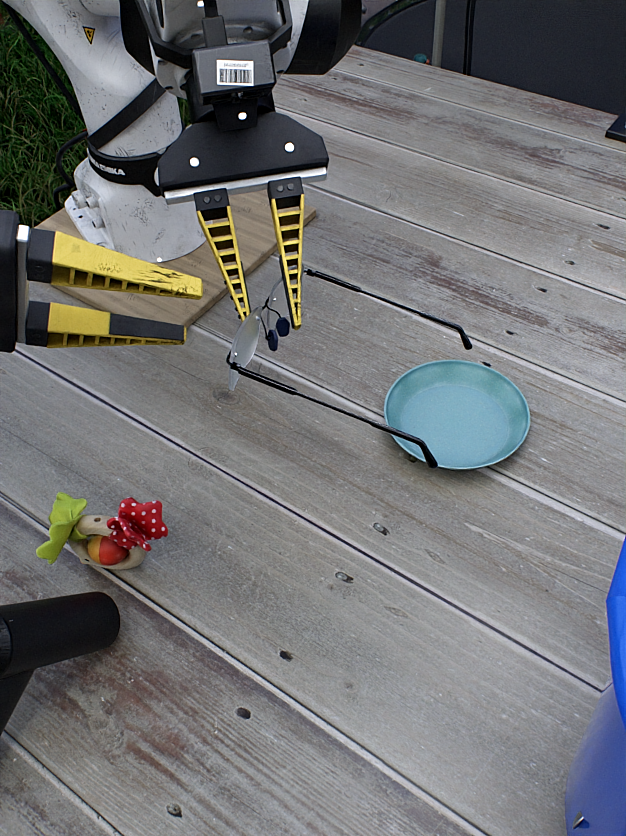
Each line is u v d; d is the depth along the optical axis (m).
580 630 0.660
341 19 0.575
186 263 0.988
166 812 0.583
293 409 0.837
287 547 0.727
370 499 0.757
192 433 0.822
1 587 0.713
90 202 0.968
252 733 0.618
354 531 0.734
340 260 0.998
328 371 0.872
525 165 1.119
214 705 0.634
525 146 1.151
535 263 0.976
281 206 0.498
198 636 0.673
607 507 0.738
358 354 0.887
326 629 0.672
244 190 0.492
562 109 1.215
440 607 0.680
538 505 0.744
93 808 0.587
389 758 0.600
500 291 0.945
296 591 0.697
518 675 0.638
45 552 0.659
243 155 0.480
